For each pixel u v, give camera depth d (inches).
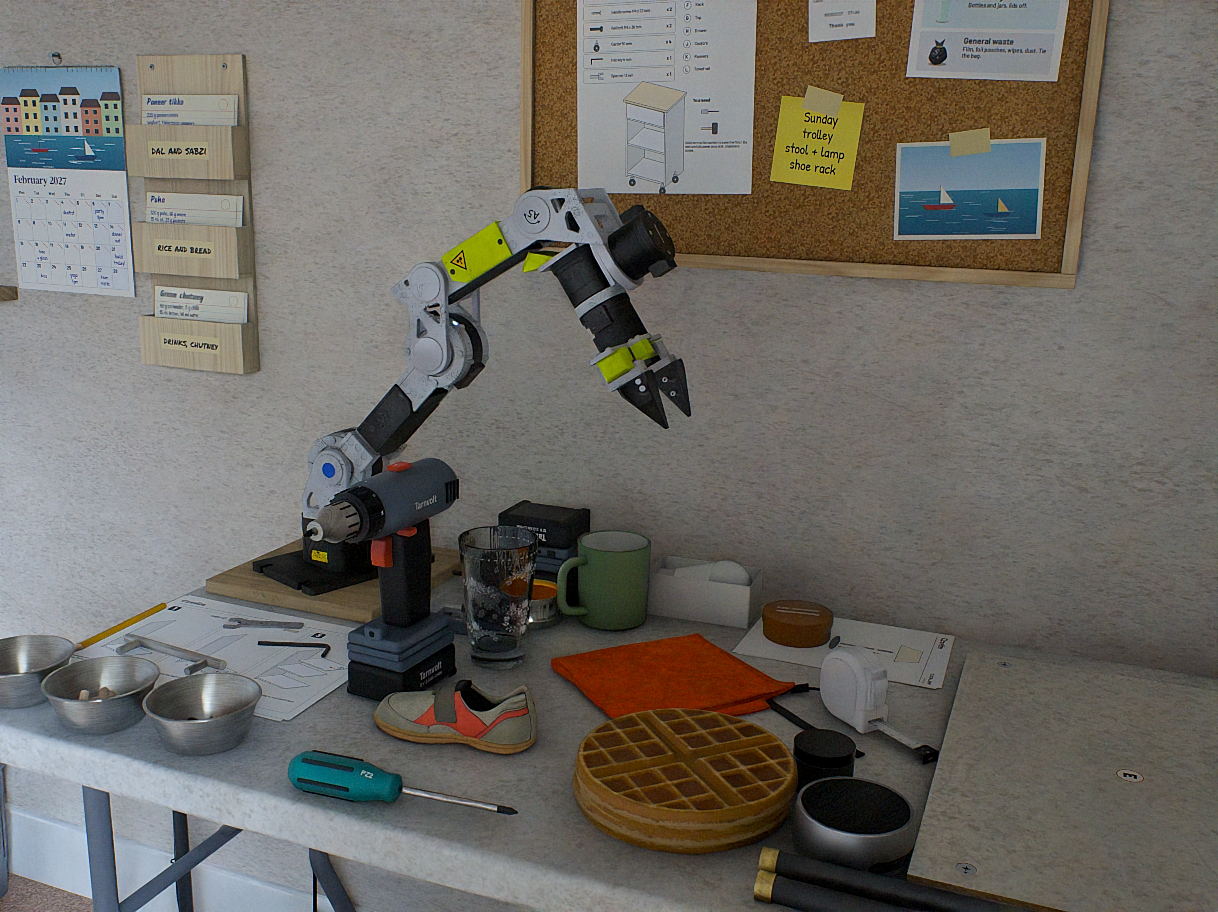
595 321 46.82
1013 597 51.18
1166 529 48.23
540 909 33.56
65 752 39.65
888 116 48.49
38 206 66.78
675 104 51.68
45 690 39.99
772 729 42.05
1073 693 44.20
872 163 49.14
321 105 58.78
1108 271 46.94
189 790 37.80
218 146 59.91
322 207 60.06
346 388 61.93
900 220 49.17
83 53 63.61
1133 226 46.25
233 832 54.41
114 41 62.67
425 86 56.41
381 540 42.35
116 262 65.53
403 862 35.06
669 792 34.71
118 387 67.86
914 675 46.84
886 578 53.14
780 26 49.33
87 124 64.19
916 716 43.38
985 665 46.54
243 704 41.29
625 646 47.96
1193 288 45.93
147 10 61.45
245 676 41.51
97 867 46.75
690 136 51.74
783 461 53.76
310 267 61.12
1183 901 31.50
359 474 53.29
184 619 50.52
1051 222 47.04
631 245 45.92
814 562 54.26
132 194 64.44
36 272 67.92
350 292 60.54
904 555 52.59
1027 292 48.25
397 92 57.04
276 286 62.19
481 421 59.28
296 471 64.35
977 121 47.26
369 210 59.06
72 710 39.59
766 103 50.24
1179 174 45.26
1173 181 45.39
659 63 51.55
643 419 55.92
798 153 50.15
